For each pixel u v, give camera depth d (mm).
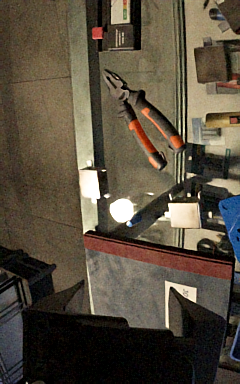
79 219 1987
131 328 161
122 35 460
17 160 2154
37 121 1939
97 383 142
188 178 1047
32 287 2541
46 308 179
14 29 1824
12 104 2022
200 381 175
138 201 1702
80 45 549
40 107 1890
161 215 870
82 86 575
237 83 612
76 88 583
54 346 161
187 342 161
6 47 1906
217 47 389
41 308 178
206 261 505
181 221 501
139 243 580
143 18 1371
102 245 622
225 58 389
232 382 569
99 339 160
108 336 160
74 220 2015
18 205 2298
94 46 558
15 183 2241
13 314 2148
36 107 1909
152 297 593
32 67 1832
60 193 2012
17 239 2441
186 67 935
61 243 2154
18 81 1931
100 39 503
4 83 2009
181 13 882
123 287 627
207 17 846
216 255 510
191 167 771
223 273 494
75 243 2076
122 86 504
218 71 399
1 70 1991
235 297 528
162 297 579
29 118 1970
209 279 512
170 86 1412
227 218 457
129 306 634
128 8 440
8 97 2025
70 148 1854
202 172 758
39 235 2264
